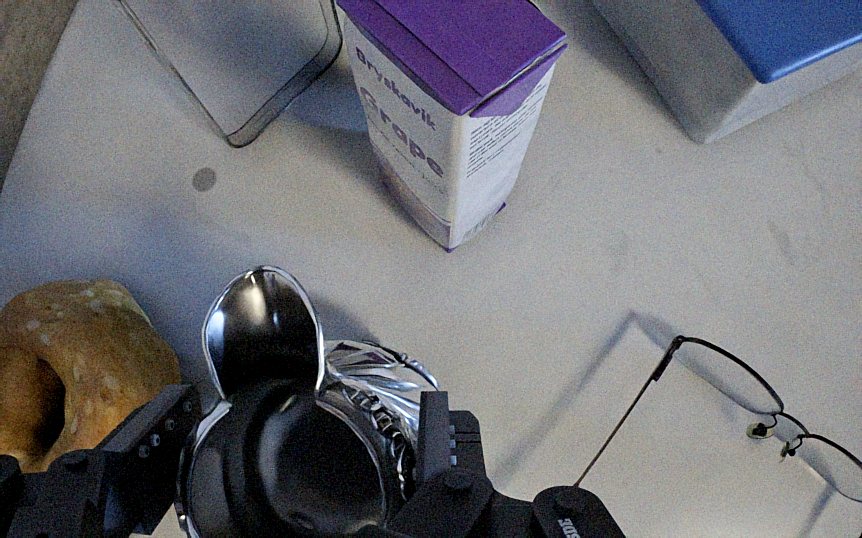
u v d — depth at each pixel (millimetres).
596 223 232
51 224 237
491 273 228
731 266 227
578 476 210
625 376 218
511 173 186
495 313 225
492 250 230
